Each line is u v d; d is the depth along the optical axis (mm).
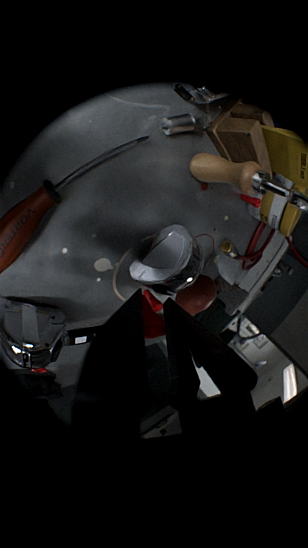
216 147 113
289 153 72
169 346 86
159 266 131
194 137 97
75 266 112
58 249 93
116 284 156
